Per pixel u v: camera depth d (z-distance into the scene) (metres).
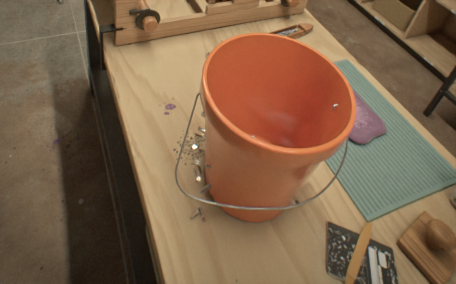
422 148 0.926
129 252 1.181
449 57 2.343
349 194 0.803
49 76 1.886
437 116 2.057
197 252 0.679
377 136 0.934
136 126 0.859
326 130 0.707
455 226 0.799
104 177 1.523
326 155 0.571
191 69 1.023
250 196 0.660
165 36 1.105
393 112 1.005
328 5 2.783
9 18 2.181
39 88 1.821
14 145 1.583
